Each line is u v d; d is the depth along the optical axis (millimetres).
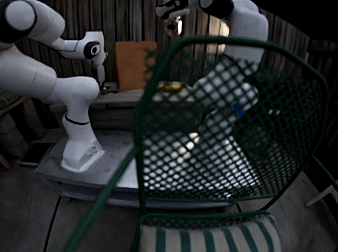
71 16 711
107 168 534
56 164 531
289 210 551
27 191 702
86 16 739
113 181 167
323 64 668
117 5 707
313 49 705
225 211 659
